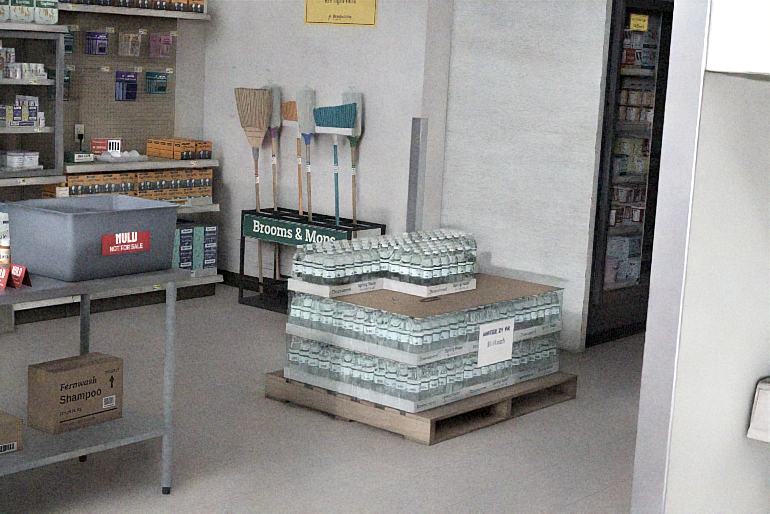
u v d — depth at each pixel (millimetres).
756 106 907
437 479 5200
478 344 6004
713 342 908
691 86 837
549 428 5999
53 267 4424
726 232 899
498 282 6594
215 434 5636
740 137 894
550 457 5564
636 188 8451
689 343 879
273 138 8317
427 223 8046
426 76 7828
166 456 4836
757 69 811
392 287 6222
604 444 5795
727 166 885
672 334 862
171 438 4834
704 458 925
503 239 7829
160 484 4969
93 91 8235
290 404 6167
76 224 4354
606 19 7253
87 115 8226
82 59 8135
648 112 8260
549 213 7602
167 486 4856
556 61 7478
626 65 7854
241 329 7714
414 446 5617
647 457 882
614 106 7370
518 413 6164
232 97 8884
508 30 7671
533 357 6402
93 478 4996
